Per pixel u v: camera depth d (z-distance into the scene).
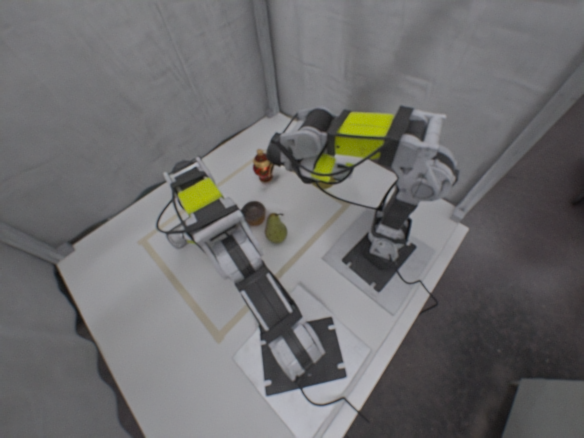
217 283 0.643
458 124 0.596
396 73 0.627
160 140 0.778
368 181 0.817
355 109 0.780
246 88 0.899
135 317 0.603
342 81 0.741
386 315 0.579
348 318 0.580
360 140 0.349
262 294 0.410
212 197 0.408
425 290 0.610
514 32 0.425
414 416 1.120
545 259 1.511
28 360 0.407
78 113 0.588
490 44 0.457
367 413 1.135
